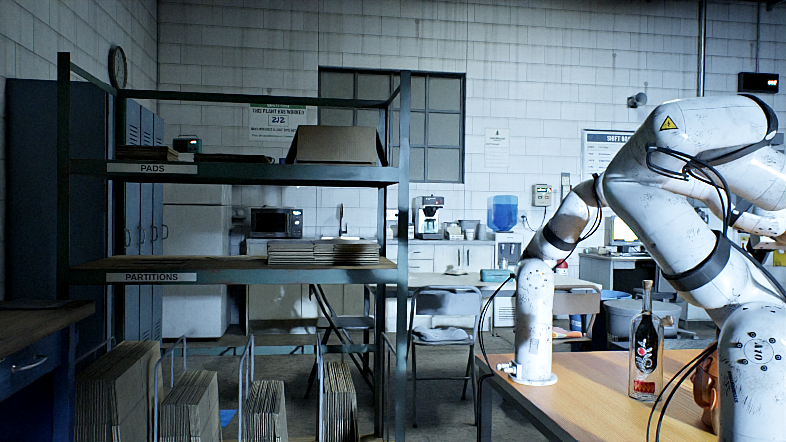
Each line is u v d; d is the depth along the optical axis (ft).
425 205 18.811
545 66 21.211
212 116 19.502
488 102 20.918
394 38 20.363
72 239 9.760
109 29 14.540
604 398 4.527
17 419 6.837
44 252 9.699
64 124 6.532
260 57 19.695
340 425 7.309
